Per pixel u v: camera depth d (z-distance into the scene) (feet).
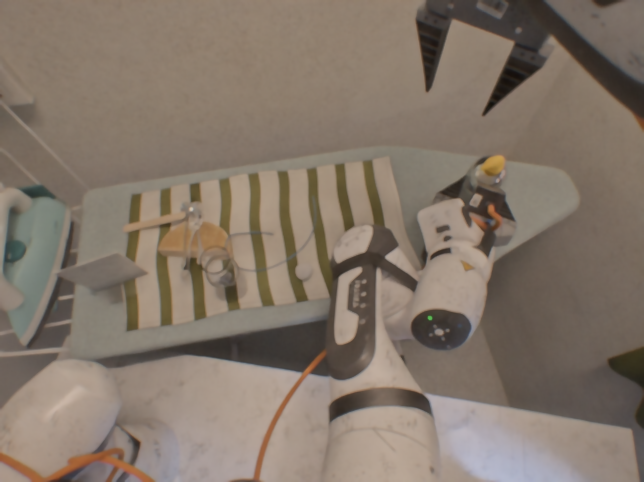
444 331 1.679
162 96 2.718
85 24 2.222
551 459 2.489
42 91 2.536
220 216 2.835
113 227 2.817
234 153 3.333
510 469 2.470
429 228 1.995
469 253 1.863
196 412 2.637
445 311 1.637
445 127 3.508
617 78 0.645
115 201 2.906
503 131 3.701
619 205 2.809
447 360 5.207
